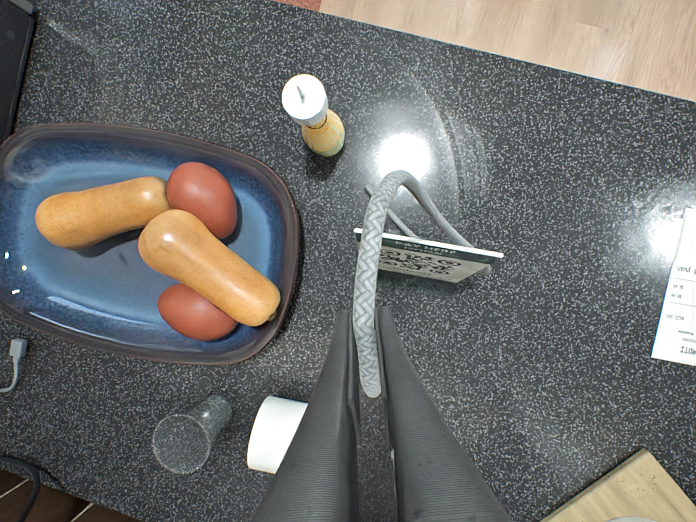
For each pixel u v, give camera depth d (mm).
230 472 418
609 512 372
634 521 362
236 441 415
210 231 359
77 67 414
